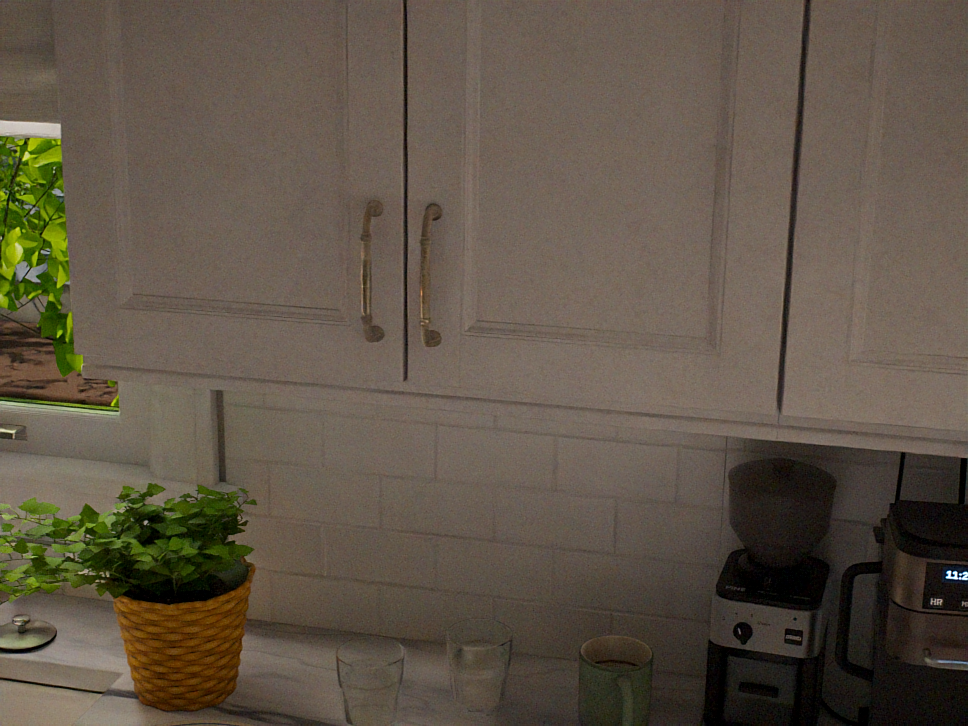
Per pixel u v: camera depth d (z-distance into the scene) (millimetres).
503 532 1911
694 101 1399
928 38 1334
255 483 1979
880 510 1784
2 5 1823
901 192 1375
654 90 1405
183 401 1963
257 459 1969
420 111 1456
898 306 1404
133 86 1531
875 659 1545
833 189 1381
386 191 1487
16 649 1933
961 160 1355
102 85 1530
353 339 1538
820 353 1425
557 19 1409
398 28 1440
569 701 1834
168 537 1813
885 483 1774
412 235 1492
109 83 1528
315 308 1547
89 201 1568
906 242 1386
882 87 1353
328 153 1499
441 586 1953
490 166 1463
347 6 1446
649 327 1467
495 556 1923
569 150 1439
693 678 1893
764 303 1425
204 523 1783
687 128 1407
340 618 2003
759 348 1438
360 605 1990
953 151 1355
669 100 1404
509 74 1434
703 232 1429
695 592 1869
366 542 1963
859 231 1386
